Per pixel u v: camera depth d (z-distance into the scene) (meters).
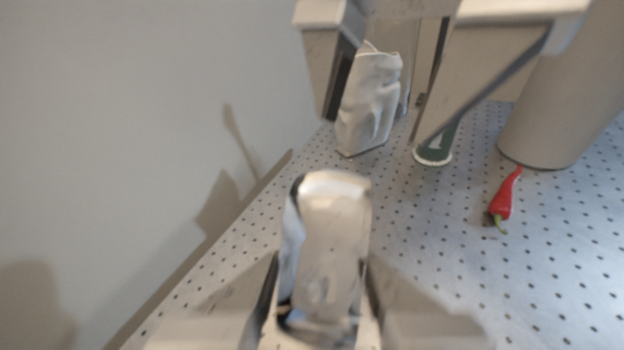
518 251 0.303
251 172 0.712
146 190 0.444
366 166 0.472
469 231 0.334
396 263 0.315
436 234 0.338
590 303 0.252
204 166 0.552
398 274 0.087
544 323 0.245
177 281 0.554
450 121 0.070
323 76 0.094
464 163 0.438
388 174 0.445
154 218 0.470
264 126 0.720
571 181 0.373
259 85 0.660
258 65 0.639
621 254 0.283
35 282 0.333
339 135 0.493
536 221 0.331
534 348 0.231
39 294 0.340
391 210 0.382
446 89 0.066
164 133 0.451
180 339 0.060
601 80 0.291
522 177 0.393
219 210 0.626
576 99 0.316
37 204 0.318
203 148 0.538
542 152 0.381
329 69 0.091
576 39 0.290
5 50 0.269
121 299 0.446
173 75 0.443
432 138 0.075
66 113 0.324
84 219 0.368
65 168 0.336
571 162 0.383
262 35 0.628
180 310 0.310
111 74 0.359
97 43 0.337
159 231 0.485
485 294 0.272
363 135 0.461
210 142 0.552
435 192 0.396
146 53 0.395
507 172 0.406
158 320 0.304
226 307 0.072
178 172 0.495
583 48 0.287
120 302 0.446
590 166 0.390
